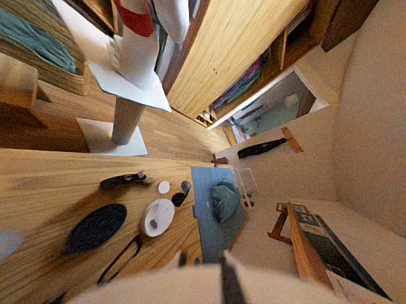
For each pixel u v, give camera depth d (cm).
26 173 23.8
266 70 187.4
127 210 30.2
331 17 142.7
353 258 38.3
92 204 26.5
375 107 83.8
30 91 69.1
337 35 135.7
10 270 21.2
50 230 23.1
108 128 104.4
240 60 138.1
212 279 7.4
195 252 41.4
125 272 27.4
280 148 156.8
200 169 62.4
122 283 8.1
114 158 32.3
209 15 104.1
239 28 114.9
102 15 104.3
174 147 162.9
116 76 47.8
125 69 48.6
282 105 444.3
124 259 27.7
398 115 70.3
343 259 39.2
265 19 116.1
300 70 158.7
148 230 29.4
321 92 141.0
